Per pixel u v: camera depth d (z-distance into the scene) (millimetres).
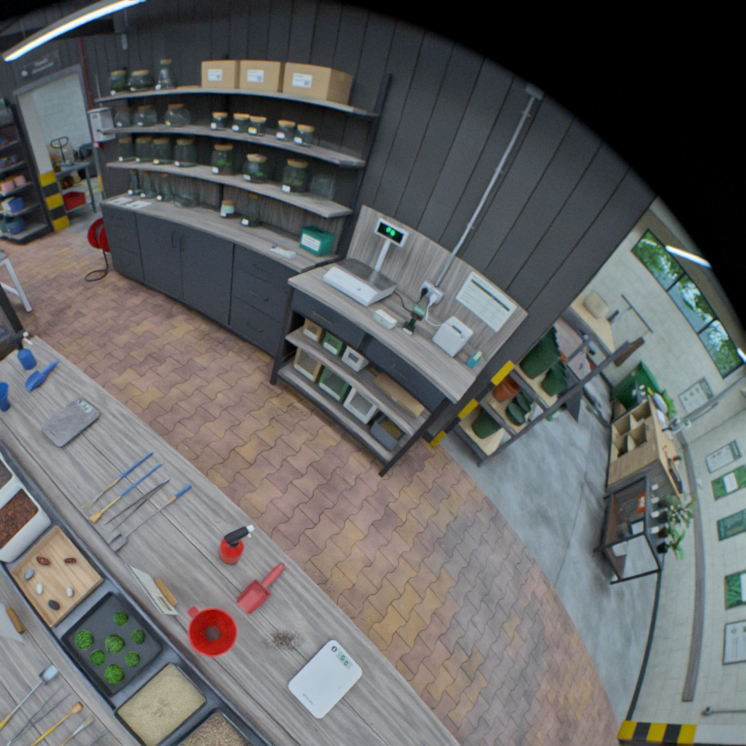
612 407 2516
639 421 1804
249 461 2110
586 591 1919
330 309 1362
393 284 1260
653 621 1779
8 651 974
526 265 694
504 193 466
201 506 1065
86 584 1008
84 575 1014
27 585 1008
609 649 1798
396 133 523
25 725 923
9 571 1020
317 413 2195
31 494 1076
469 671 1824
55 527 1008
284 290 1618
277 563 1028
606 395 2567
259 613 998
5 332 2076
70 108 2163
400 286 1356
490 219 640
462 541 2005
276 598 1006
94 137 1229
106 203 1696
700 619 1017
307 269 1430
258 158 983
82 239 2867
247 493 2064
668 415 1355
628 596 1898
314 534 2010
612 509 1923
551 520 2054
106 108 931
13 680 956
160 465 1091
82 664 934
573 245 408
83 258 2730
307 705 921
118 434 1124
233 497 2058
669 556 1774
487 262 851
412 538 2007
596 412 2432
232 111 789
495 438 2043
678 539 1025
